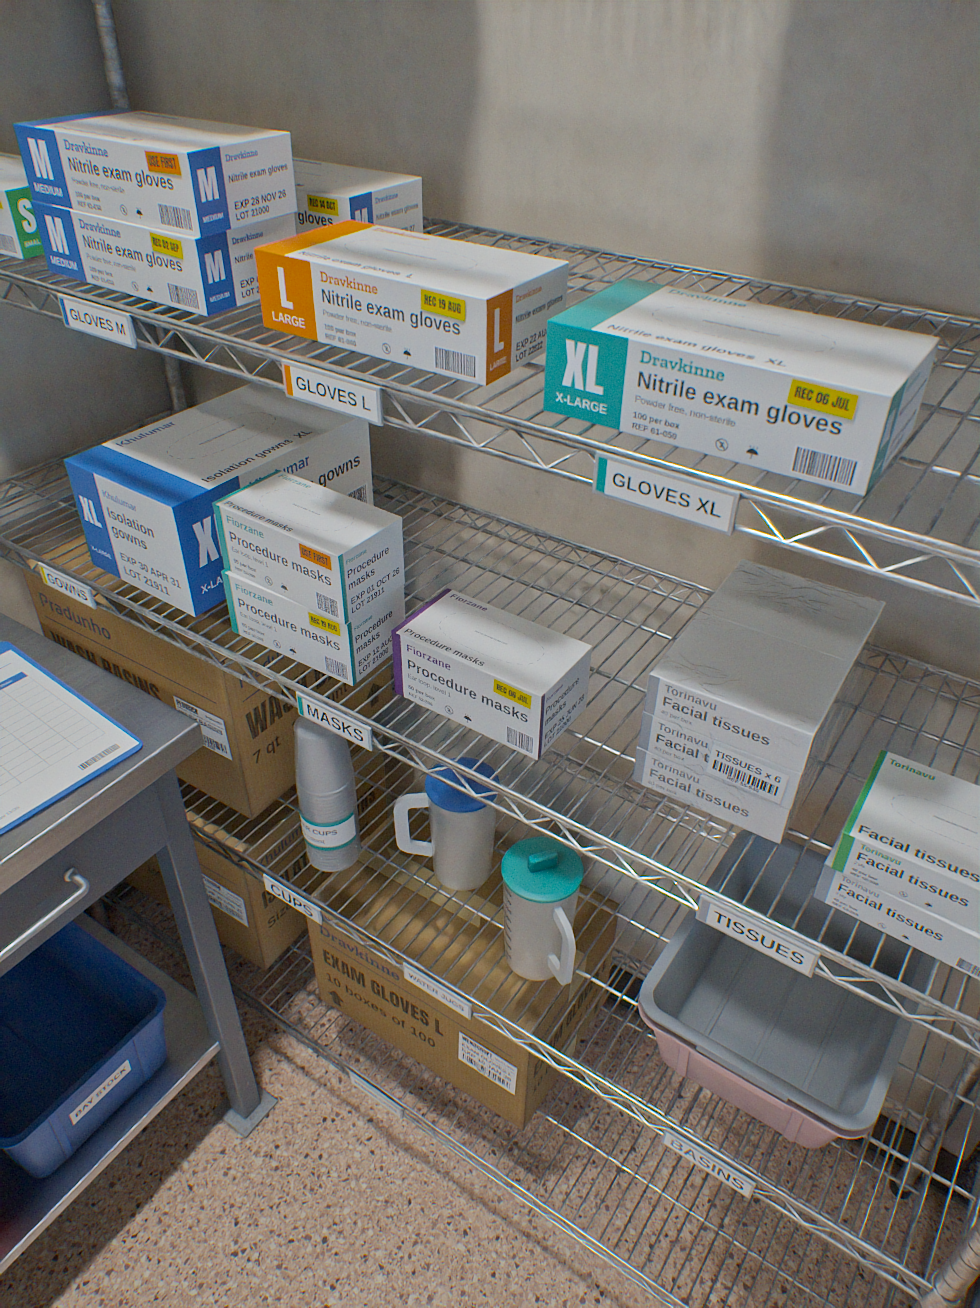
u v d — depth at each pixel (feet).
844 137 2.980
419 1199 5.121
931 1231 5.020
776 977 3.898
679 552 4.112
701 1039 3.302
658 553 4.177
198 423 4.071
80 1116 4.428
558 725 3.197
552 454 4.238
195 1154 5.296
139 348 5.218
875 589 3.678
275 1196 5.125
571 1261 4.890
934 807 2.598
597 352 2.178
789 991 3.845
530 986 4.450
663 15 3.101
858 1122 3.077
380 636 3.488
